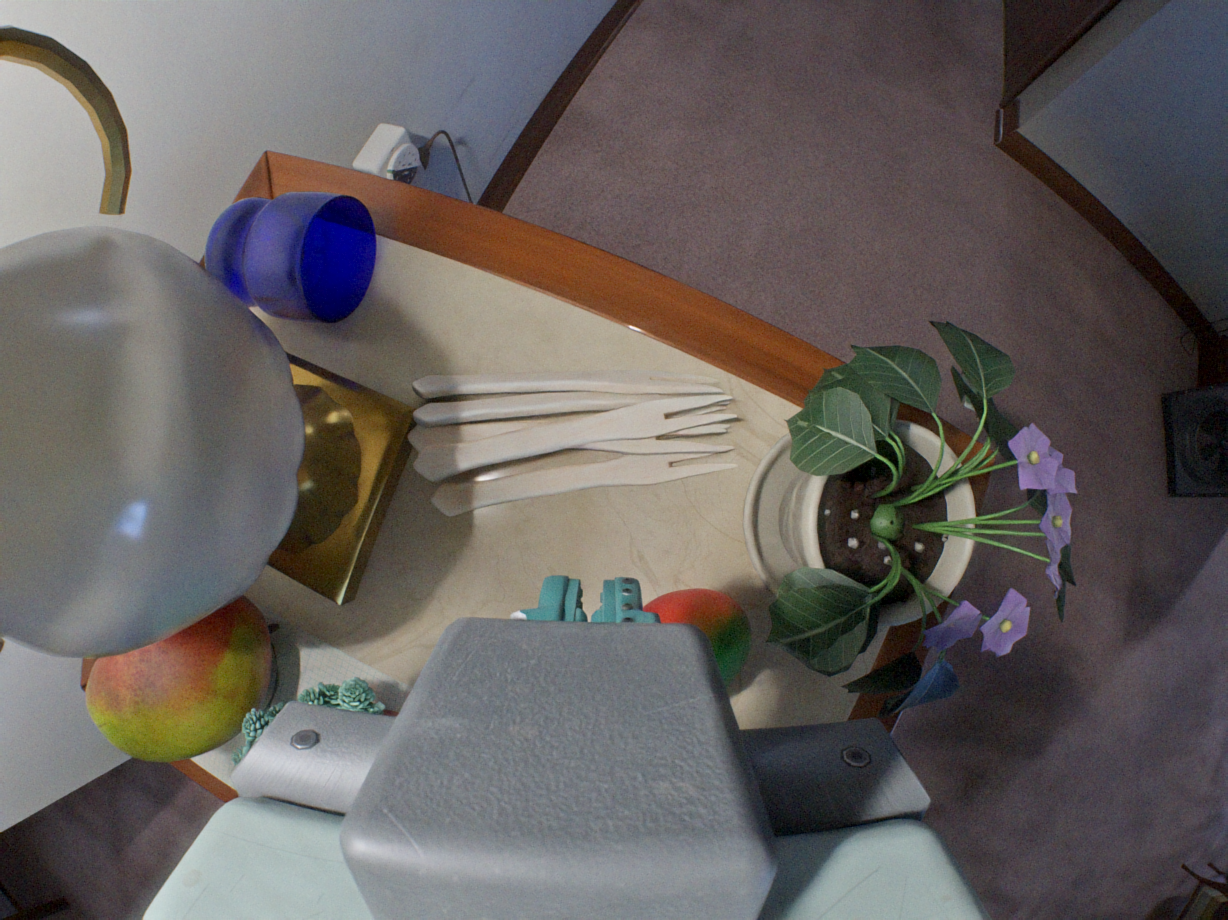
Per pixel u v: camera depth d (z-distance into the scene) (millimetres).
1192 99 476
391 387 330
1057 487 166
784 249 942
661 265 929
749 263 937
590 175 926
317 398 294
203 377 126
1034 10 831
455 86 571
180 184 281
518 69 696
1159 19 387
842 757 64
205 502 130
